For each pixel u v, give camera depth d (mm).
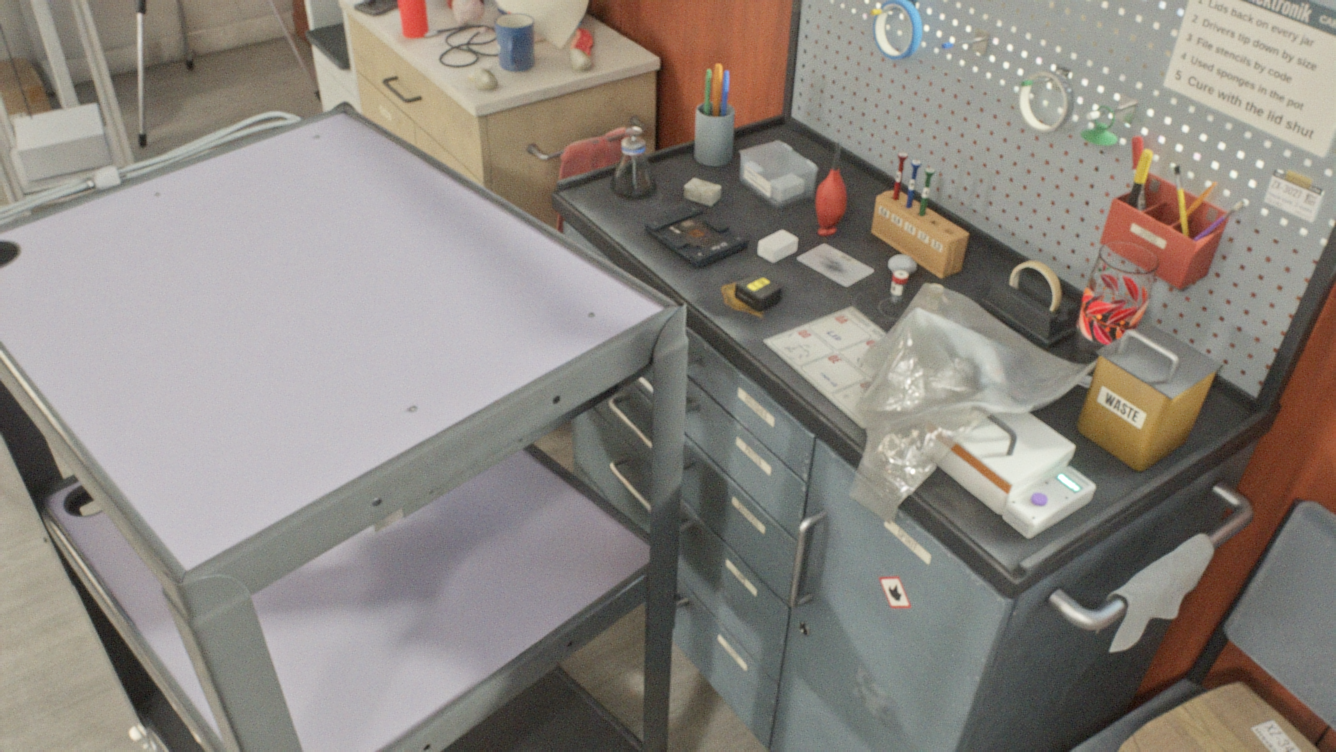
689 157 1840
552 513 1475
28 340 1110
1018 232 1595
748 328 1476
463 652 1298
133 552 1399
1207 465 1310
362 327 1140
